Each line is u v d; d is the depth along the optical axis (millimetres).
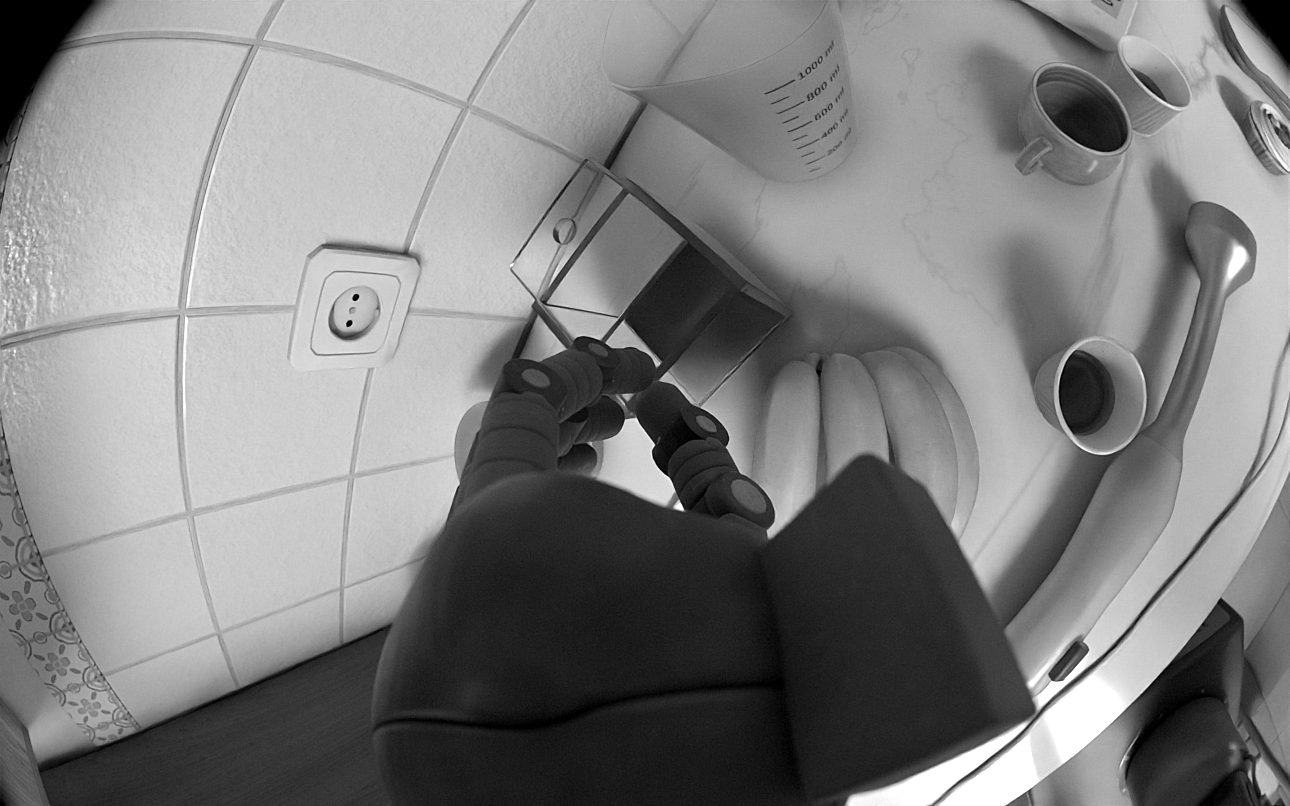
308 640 387
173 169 94
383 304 261
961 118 210
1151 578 197
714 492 139
